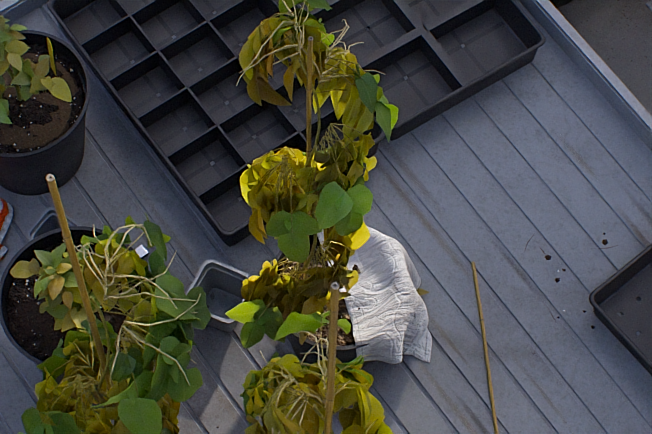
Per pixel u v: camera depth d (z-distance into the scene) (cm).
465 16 287.8
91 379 186.7
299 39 194.0
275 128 280.3
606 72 281.5
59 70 264.8
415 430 257.7
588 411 259.8
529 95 284.4
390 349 244.4
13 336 245.5
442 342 264.3
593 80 284.7
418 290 268.0
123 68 285.0
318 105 195.8
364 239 228.8
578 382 261.6
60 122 260.6
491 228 273.2
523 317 266.3
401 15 287.0
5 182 270.4
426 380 261.4
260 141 279.1
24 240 271.3
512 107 283.3
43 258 232.1
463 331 265.1
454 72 280.3
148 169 277.0
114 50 286.6
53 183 137.4
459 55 287.2
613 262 270.8
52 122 260.6
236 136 279.5
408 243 271.8
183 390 167.8
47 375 186.3
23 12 289.1
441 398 260.1
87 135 280.0
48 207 274.0
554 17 286.2
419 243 271.8
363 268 250.7
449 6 291.6
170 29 288.6
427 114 278.3
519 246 271.8
